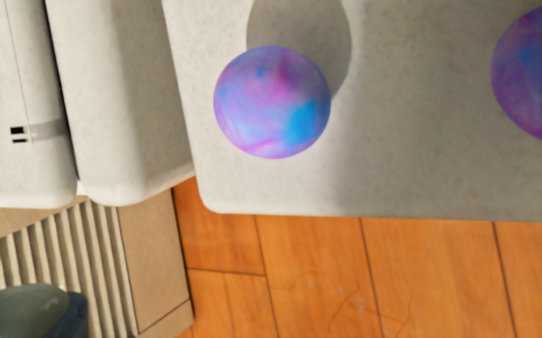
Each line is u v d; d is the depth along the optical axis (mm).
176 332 1353
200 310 1399
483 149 199
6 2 320
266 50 216
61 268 1156
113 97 298
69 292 94
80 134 307
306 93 206
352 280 1174
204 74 259
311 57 230
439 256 1074
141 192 301
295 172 239
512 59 164
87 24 298
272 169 245
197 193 1367
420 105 209
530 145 191
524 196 193
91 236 1224
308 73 209
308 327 1241
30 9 320
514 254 1003
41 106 318
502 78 167
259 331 1311
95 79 298
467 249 1045
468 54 198
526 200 193
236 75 214
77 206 1200
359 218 1152
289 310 1262
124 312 1271
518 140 192
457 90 201
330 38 225
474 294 1046
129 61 303
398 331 1132
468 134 201
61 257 1179
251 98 208
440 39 203
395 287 1126
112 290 1248
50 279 1139
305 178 237
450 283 1068
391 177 217
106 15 299
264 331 1304
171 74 323
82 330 91
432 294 1088
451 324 1074
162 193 1374
